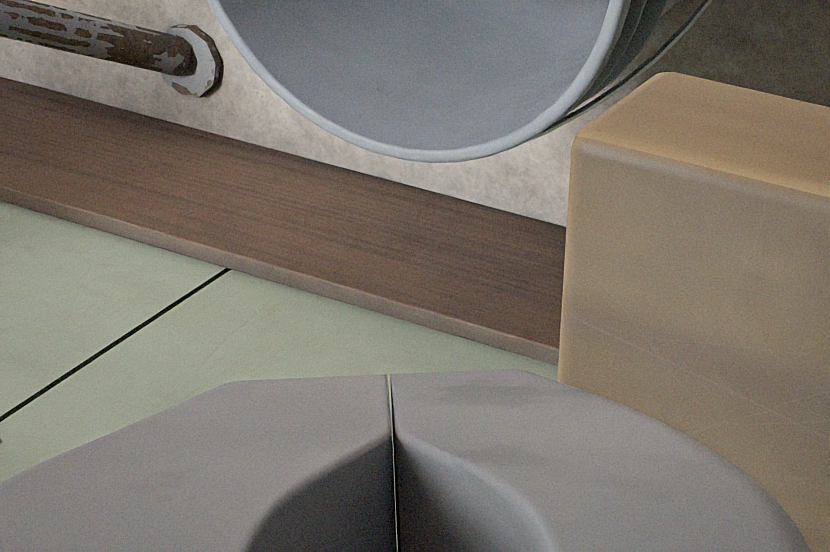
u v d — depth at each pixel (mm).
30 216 1426
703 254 294
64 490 169
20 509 165
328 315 1319
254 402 196
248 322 1310
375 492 181
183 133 1516
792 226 285
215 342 1288
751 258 290
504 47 1254
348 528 177
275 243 1375
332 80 1194
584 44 1240
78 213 1414
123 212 1408
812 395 293
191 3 1489
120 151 1488
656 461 170
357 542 179
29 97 1564
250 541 158
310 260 1356
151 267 1368
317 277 1338
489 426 183
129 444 182
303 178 1458
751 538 154
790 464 299
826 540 300
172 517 162
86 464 176
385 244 1377
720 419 302
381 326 1309
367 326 1309
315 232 1389
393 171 1457
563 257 1367
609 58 1099
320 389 200
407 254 1366
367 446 179
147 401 1229
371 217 1410
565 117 1158
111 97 1554
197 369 1261
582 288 305
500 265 1356
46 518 163
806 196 283
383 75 1211
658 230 296
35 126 1521
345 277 1338
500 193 1422
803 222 284
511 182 1414
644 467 169
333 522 174
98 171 1460
